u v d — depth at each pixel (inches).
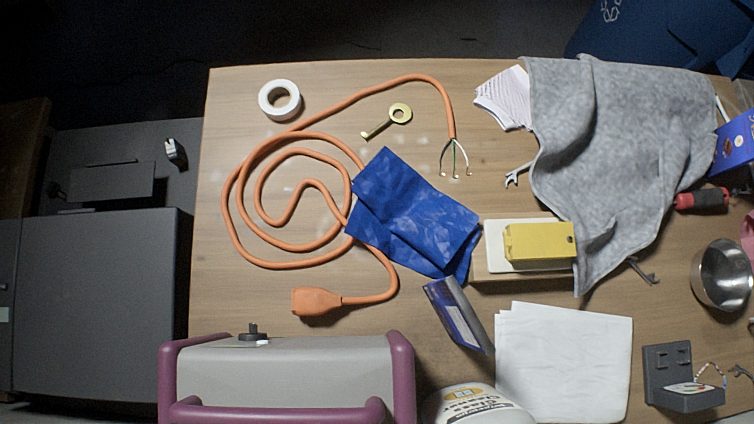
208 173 21.22
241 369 13.10
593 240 18.69
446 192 20.95
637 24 42.20
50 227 22.21
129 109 61.38
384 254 20.19
